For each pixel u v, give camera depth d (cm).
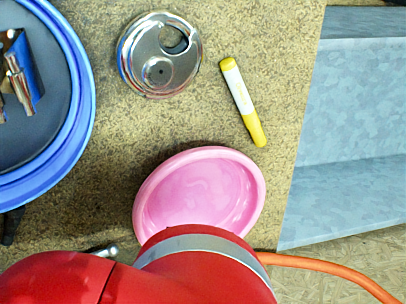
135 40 29.4
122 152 35.6
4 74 29.1
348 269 45.2
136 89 31.0
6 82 29.4
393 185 85.8
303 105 39.4
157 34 29.9
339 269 45.2
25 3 27.1
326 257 75.0
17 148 32.2
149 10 31.0
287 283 69.2
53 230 36.8
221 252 18.6
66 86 31.3
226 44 34.2
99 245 39.1
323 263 45.7
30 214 35.4
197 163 37.4
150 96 31.7
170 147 36.8
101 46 31.1
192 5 31.9
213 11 32.6
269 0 33.6
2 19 27.8
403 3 112.8
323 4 35.3
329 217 75.5
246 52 35.1
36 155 32.9
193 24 32.6
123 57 29.7
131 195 37.8
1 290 13.2
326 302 65.9
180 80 31.9
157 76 30.6
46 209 35.7
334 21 70.1
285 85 37.7
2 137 31.3
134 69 30.1
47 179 31.9
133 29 29.4
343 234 72.9
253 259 20.0
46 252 15.6
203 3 32.1
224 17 33.1
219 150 34.9
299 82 38.1
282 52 36.1
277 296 66.7
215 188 39.3
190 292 14.7
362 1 119.2
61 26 28.0
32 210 35.3
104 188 36.6
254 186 38.7
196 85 35.0
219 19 33.0
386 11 81.9
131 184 37.2
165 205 38.3
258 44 35.1
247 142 39.2
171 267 17.2
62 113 32.2
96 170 35.5
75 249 38.5
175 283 15.2
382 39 56.9
